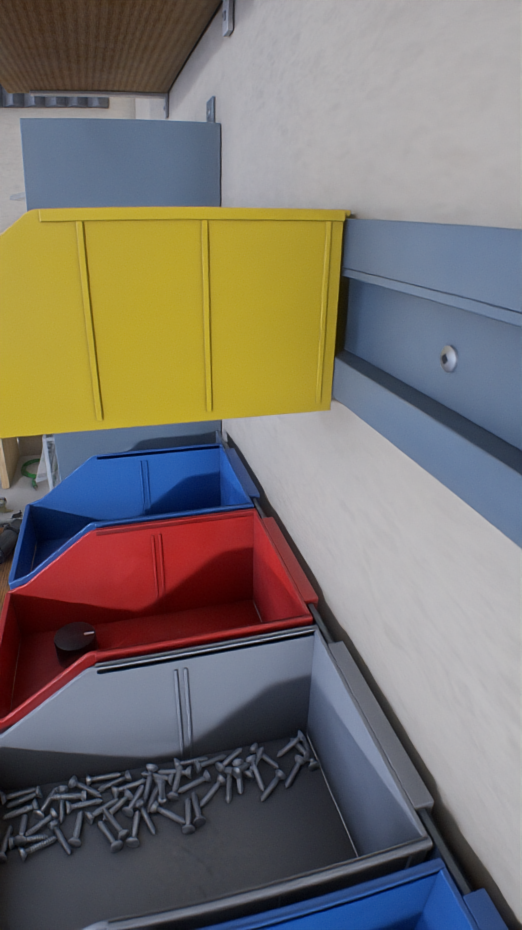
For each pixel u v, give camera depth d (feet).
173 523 1.104
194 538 1.132
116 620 1.164
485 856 0.502
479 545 0.494
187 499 1.509
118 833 0.743
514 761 0.458
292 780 0.822
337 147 0.706
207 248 0.585
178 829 0.753
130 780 0.813
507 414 0.430
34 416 0.611
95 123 1.258
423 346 0.539
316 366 0.679
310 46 0.753
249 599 1.237
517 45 0.376
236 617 1.182
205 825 0.760
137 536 1.094
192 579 1.173
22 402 0.601
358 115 0.639
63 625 1.134
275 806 0.790
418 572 0.605
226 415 0.673
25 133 1.226
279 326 0.645
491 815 0.492
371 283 0.580
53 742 0.777
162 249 0.576
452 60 0.454
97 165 1.298
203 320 0.619
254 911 0.495
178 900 0.659
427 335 0.531
